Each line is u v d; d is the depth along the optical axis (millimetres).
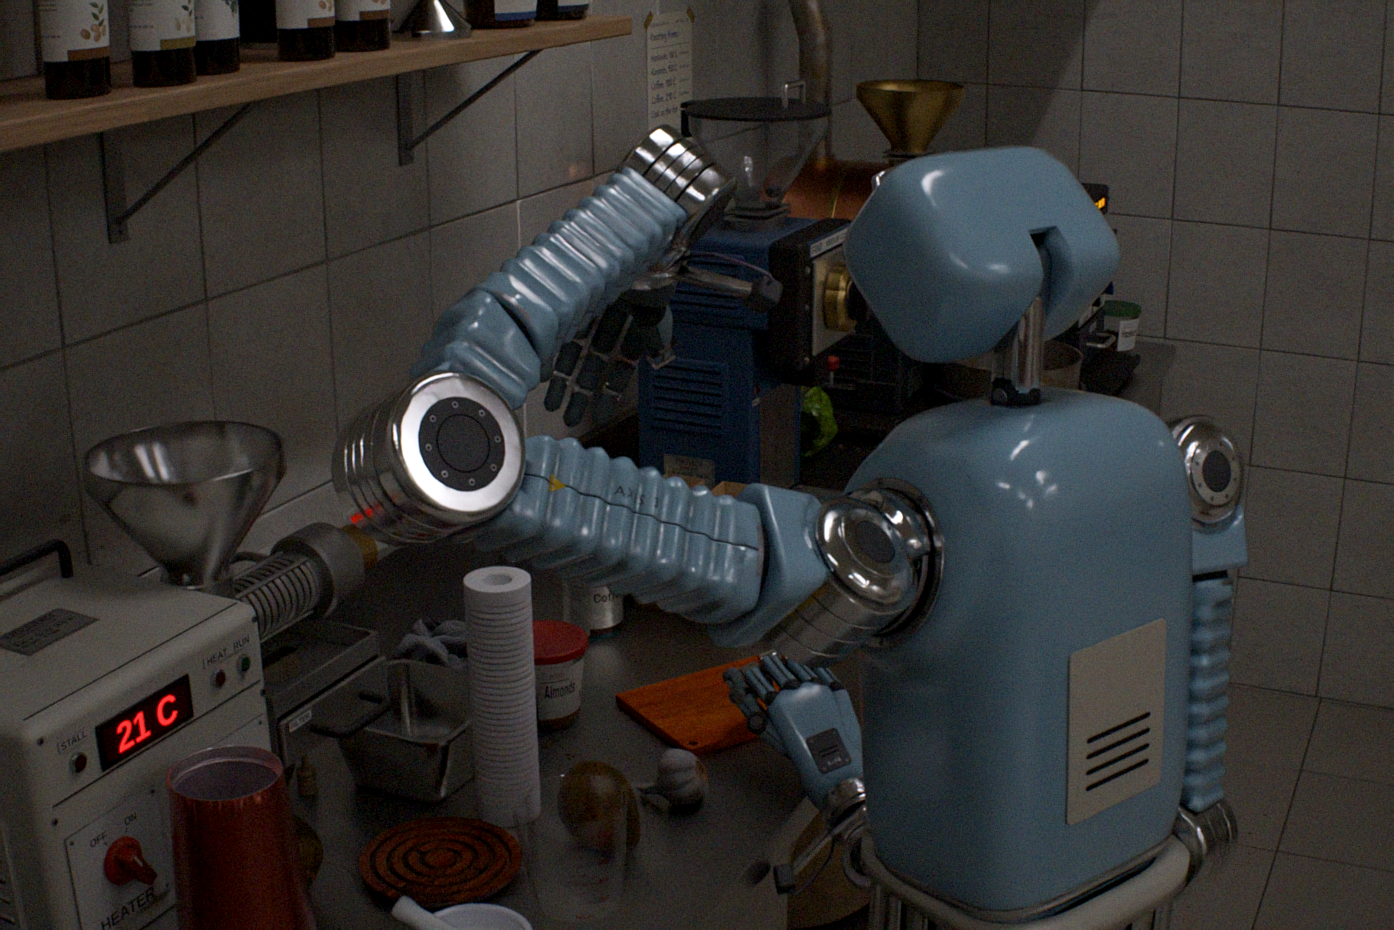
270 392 1833
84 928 1139
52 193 1505
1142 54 3400
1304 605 3556
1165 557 1262
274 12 1604
